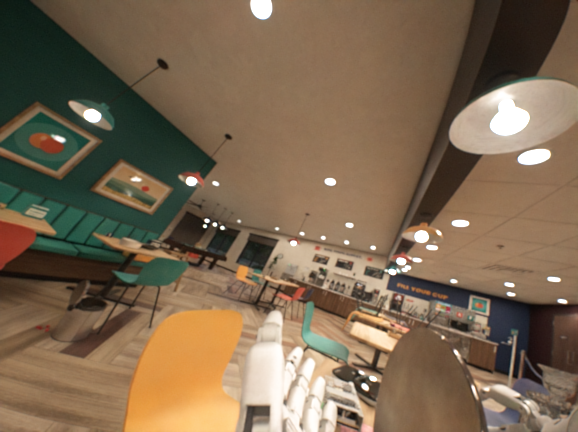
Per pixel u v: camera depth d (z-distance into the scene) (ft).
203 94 6.821
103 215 7.938
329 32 3.855
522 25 1.588
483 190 4.679
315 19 3.689
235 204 21.250
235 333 2.487
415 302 18.578
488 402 7.028
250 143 9.008
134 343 4.393
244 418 0.222
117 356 3.743
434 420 0.630
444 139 3.784
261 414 0.248
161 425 1.489
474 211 5.654
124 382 3.150
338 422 1.196
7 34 4.425
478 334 15.389
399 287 19.872
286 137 7.790
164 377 1.683
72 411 2.274
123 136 7.848
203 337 2.099
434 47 3.508
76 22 5.066
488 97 1.951
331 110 5.854
